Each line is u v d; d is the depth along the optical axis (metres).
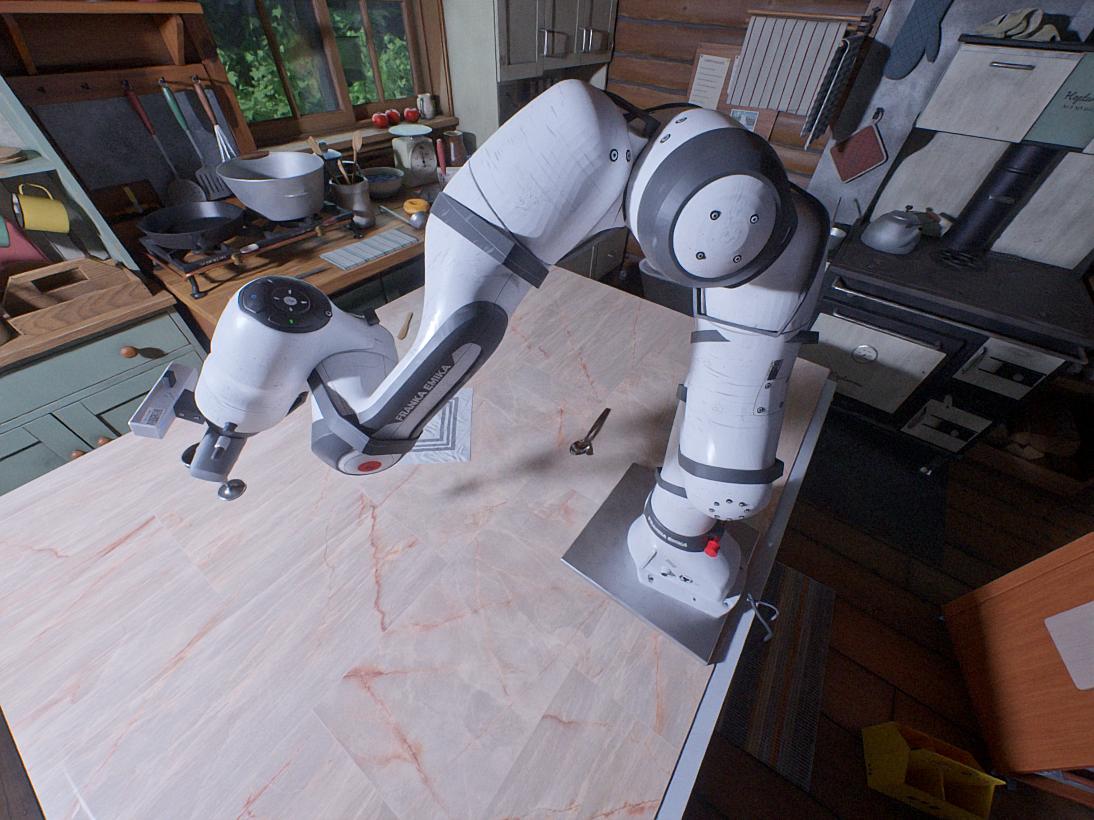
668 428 1.049
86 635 0.674
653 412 1.087
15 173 0.984
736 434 0.462
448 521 0.843
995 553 1.689
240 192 1.235
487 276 0.343
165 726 0.597
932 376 1.668
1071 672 1.020
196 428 0.987
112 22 1.127
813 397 1.153
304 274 1.269
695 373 0.478
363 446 0.390
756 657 1.379
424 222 1.540
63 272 1.179
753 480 0.457
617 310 1.429
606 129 0.293
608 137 0.295
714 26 2.061
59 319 1.079
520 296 0.378
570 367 1.203
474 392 1.113
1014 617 1.204
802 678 1.337
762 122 2.141
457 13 1.772
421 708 0.624
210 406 0.425
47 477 0.877
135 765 0.567
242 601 0.720
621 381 1.168
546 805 0.555
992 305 1.495
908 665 1.387
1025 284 1.624
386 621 0.707
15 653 0.652
